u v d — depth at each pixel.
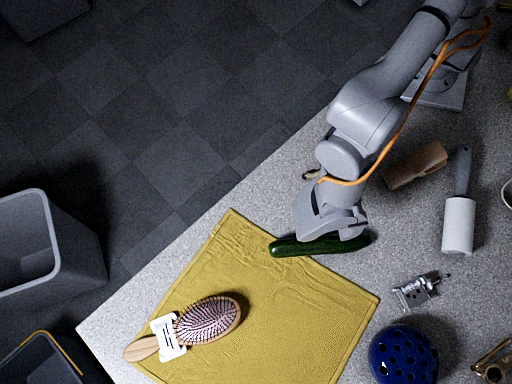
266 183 0.907
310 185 0.710
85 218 1.855
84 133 1.976
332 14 2.089
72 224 1.553
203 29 2.106
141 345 0.808
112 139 1.958
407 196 0.881
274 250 0.829
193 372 0.805
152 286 0.857
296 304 0.830
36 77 2.081
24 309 1.654
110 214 1.853
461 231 0.803
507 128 0.912
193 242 0.879
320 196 0.656
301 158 0.919
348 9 2.092
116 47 2.105
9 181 1.927
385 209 0.876
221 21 2.114
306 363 0.798
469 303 0.813
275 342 0.812
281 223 0.880
